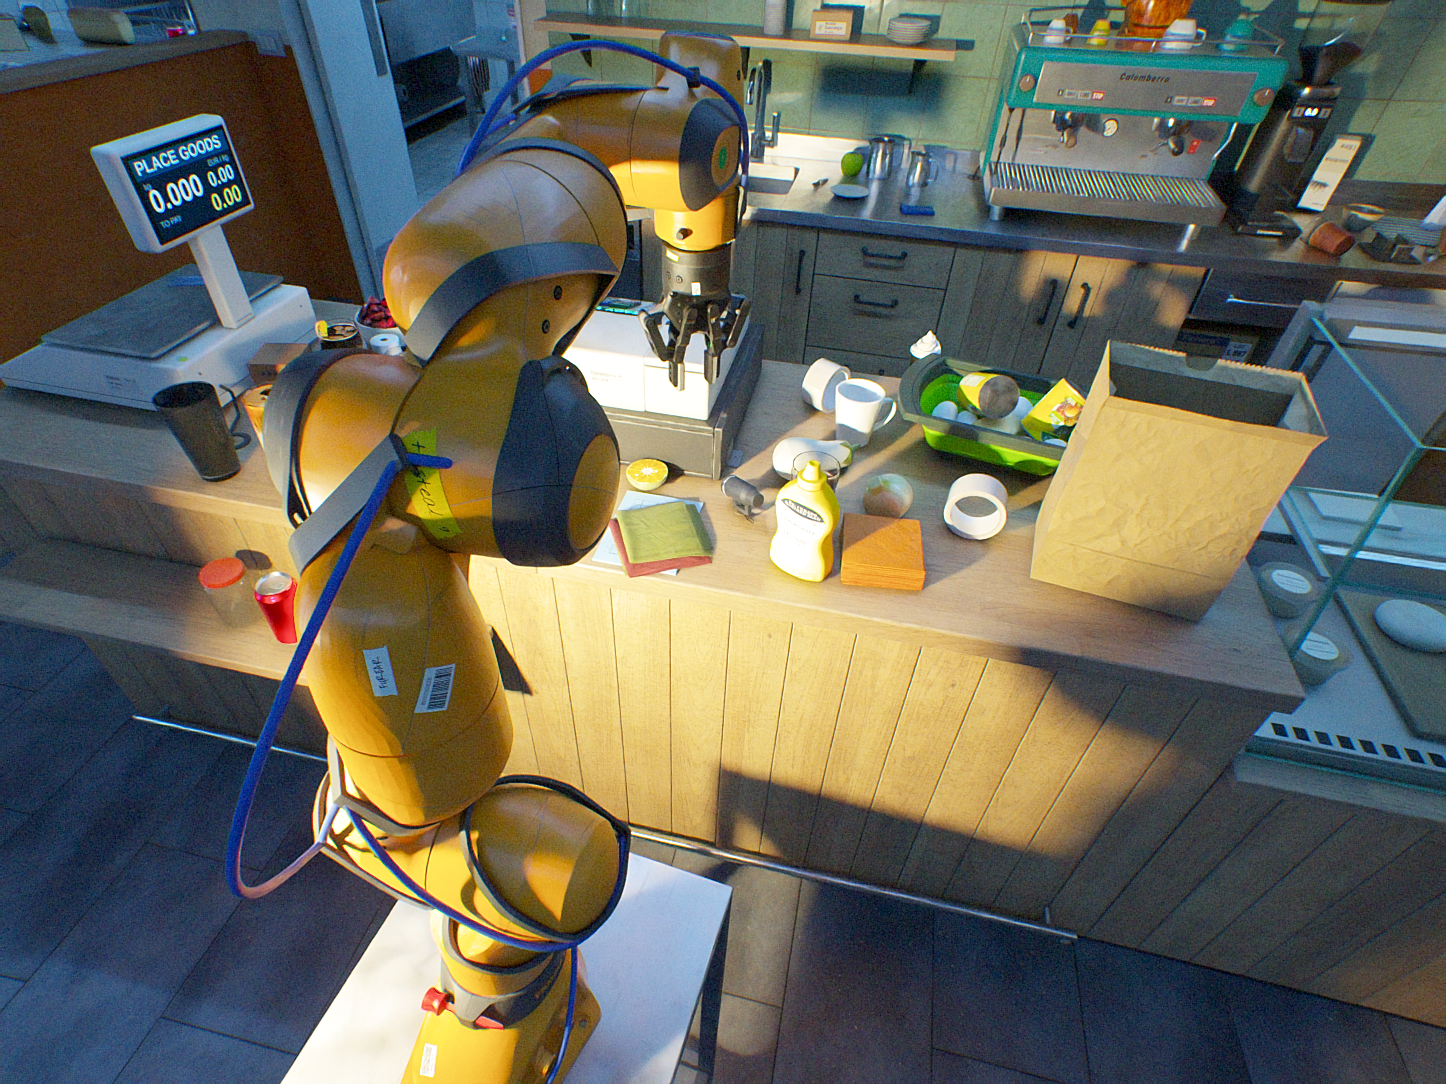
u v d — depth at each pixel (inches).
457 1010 28.22
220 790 74.90
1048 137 97.99
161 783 75.30
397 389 16.91
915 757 53.23
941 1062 59.60
